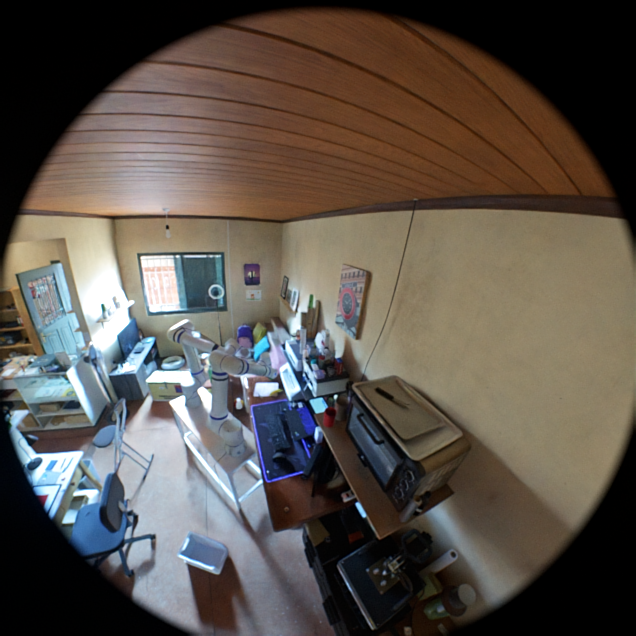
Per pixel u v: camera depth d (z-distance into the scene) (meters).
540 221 0.574
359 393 1.102
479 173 0.535
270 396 2.362
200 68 0.234
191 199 1.577
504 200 0.657
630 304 0.383
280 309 4.440
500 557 0.689
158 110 0.334
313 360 1.912
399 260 1.246
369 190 1.004
